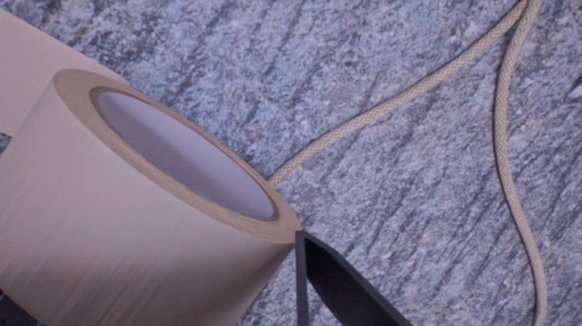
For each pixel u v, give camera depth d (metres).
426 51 0.188
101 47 0.163
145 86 0.171
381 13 0.180
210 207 0.101
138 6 0.162
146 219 0.093
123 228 0.093
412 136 0.200
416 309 0.232
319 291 0.122
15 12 0.155
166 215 0.093
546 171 0.220
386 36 0.183
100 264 0.095
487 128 0.206
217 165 0.170
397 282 0.224
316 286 0.123
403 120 0.197
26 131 0.105
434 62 0.191
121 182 0.092
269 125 0.185
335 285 0.111
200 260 0.100
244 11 0.169
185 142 0.168
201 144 0.169
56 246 0.095
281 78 0.180
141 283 0.097
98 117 0.104
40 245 0.095
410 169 0.205
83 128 0.094
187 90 0.174
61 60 0.162
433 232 0.219
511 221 0.226
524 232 0.224
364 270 0.218
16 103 0.164
